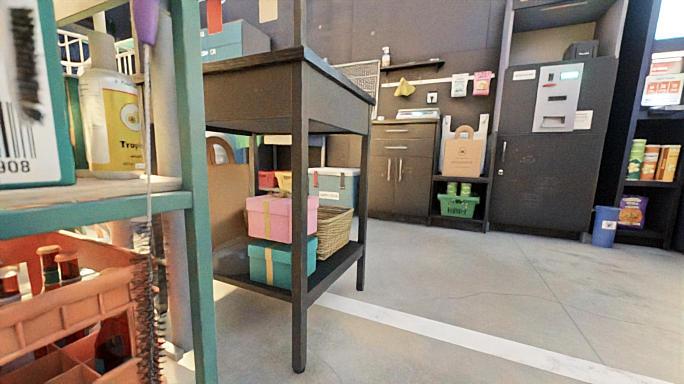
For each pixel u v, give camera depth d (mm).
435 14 2290
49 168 288
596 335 814
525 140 1810
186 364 658
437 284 1121
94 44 539
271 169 3219
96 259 497
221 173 880
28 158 273
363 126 901
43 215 259
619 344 776
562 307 968
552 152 1757
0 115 254
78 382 407
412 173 2081
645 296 1067
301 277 599
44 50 277
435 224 2097
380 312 904
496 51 2127
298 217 579
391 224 2135
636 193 1894
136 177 411
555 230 1853
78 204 284
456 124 2316
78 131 401
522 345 760
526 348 748
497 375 651
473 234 1908
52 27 281
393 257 1416
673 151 1599
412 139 2047
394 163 2129
